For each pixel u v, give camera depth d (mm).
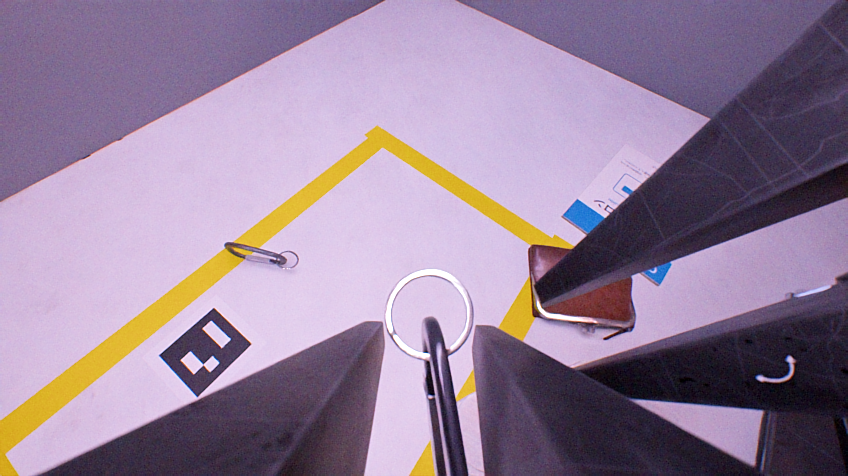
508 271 414
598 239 69
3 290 352
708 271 439
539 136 546
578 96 610
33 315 342
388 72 599
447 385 75
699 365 55
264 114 518
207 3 461
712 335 55
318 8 607
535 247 409
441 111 557
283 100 538
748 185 50
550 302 83
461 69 622
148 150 463
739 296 424
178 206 421
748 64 530
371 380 74
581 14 624
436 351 79
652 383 61
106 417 303
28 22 342
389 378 340
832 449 317
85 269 370
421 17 705
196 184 441
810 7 455
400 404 329
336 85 568
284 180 456
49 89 382
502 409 55
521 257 426
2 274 360
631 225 64
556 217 464
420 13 713
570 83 629
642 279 425
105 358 327
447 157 504
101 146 455
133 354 331
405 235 428
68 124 414
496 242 434
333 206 441
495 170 499
